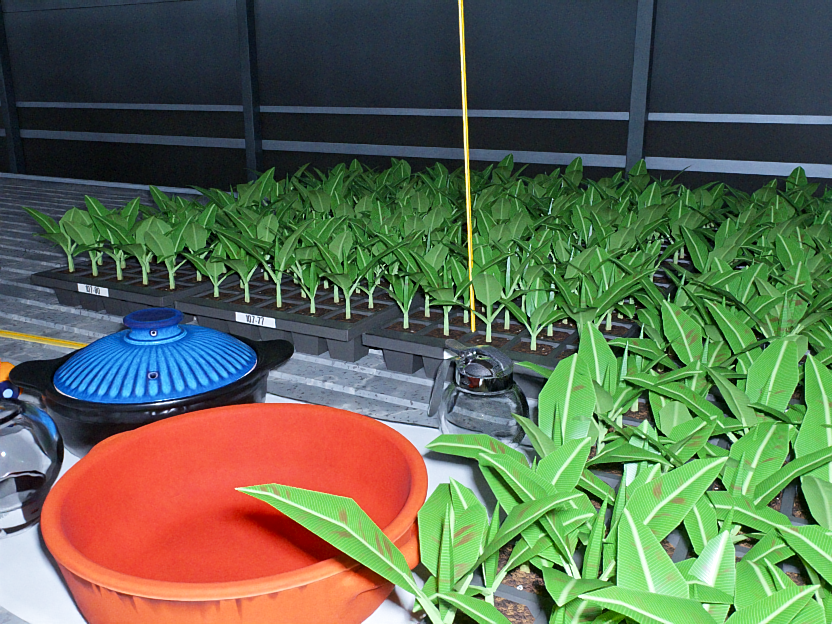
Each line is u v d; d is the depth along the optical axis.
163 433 0.679
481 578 0.514
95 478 0.617
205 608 0.464
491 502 0.720
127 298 1.218
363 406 0.933
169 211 1.449
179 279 1.288
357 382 1.007
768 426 0.560
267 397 0.959
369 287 1.125
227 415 0.708
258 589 0.462
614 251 1.057
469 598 0.388
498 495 0.468
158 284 1.253
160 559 0.619
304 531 0.657
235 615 0.469
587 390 0.595
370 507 0.674
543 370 0.657
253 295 1.193
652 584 0.387
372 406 0.933
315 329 1.047
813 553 0.406
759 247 1.149
